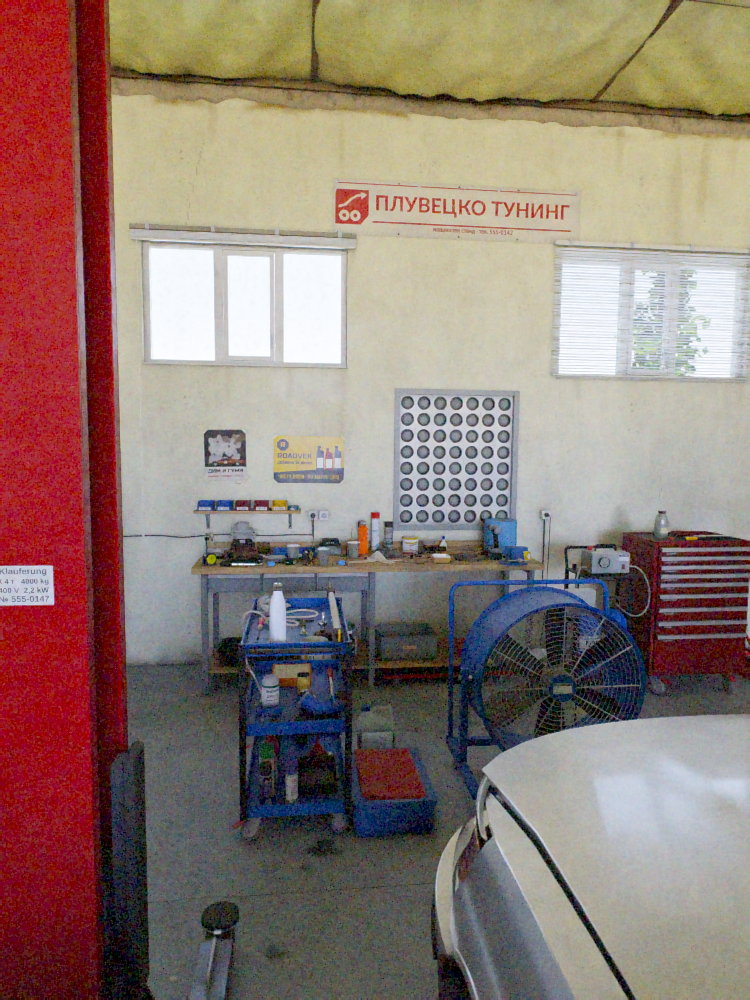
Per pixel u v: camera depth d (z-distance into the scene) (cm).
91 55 131.2
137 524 477.6
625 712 311.3
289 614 328.0
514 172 485.1
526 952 103.6
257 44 405.2
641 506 520.4
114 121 451.1
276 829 283.4
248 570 420.3
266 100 459.4
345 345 488.6
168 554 482.1
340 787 294.9
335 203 472.3
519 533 511.1
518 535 511.1
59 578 116.4
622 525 520.1
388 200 476.3
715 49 408.2
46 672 117.6
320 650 258.4
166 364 469.0
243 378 476.6
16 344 112.0
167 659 489.0
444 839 277.5
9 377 112.4
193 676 464.7
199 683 451.5
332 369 483.2
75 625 117.5
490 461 506.2
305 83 458.2
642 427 514.5
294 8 376.9
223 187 463.1
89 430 137.7
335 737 344.4
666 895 107.4
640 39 402.7
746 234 509.7
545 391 503.0
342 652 268.9
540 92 458.3
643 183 496.8
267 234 465.5
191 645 490.1
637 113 488.2
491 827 137.7
